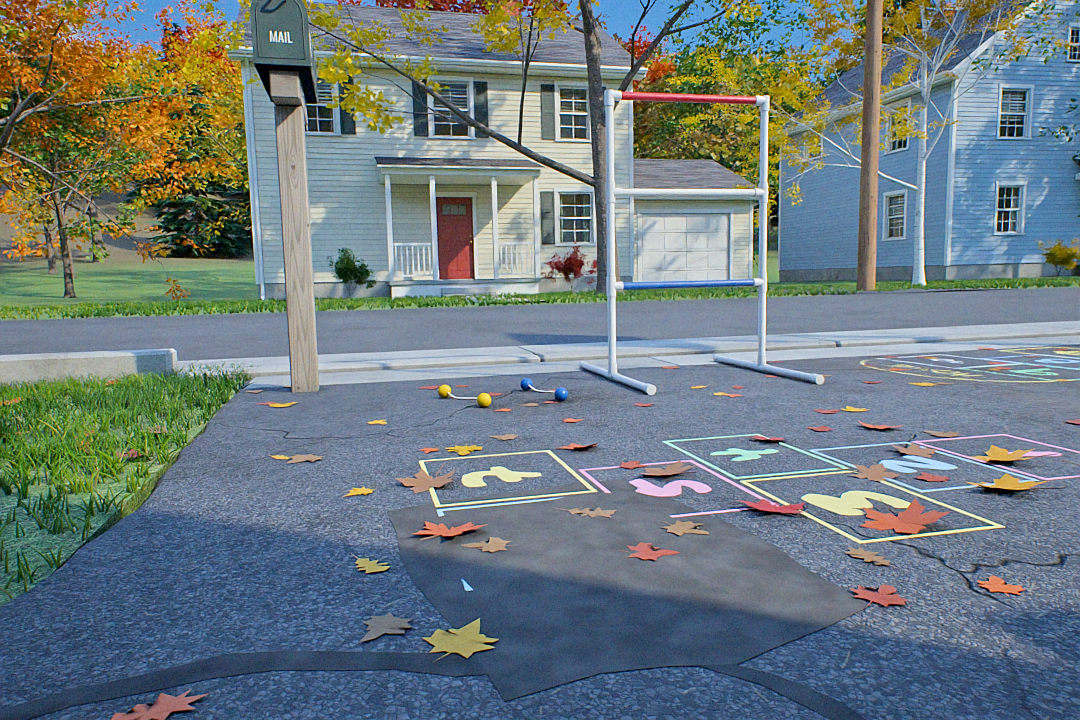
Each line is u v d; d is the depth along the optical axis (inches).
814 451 61.24
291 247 99.10
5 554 42.59
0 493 55.26
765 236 109.16
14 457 63.05
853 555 38.66
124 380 106.20
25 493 53.50
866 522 43.85
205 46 557.34
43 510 48.84
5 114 1256.91
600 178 550.27
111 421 79.70
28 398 95.82
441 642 30.32
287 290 99.50
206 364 120.57
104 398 95.00
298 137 98.02
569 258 687.31
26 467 61.91
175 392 98.75
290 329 100.07
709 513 45.94
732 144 1143.39
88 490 55.37
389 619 32.48
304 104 104.10
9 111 1263.57
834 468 55.86
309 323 100.58
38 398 93.86
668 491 50.76
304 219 99.16
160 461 62.50
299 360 100.73
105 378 111.27
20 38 1092.47
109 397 90.98
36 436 73.11
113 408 83.47
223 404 93.29
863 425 69.62
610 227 103.30
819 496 48.99
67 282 1328.48
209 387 100.03
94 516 49.07
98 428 79.46
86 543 44.52
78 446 64.19
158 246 917.90
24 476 57.83
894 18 669.56
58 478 55.64
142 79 1539.95
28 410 86.64
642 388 93.62
